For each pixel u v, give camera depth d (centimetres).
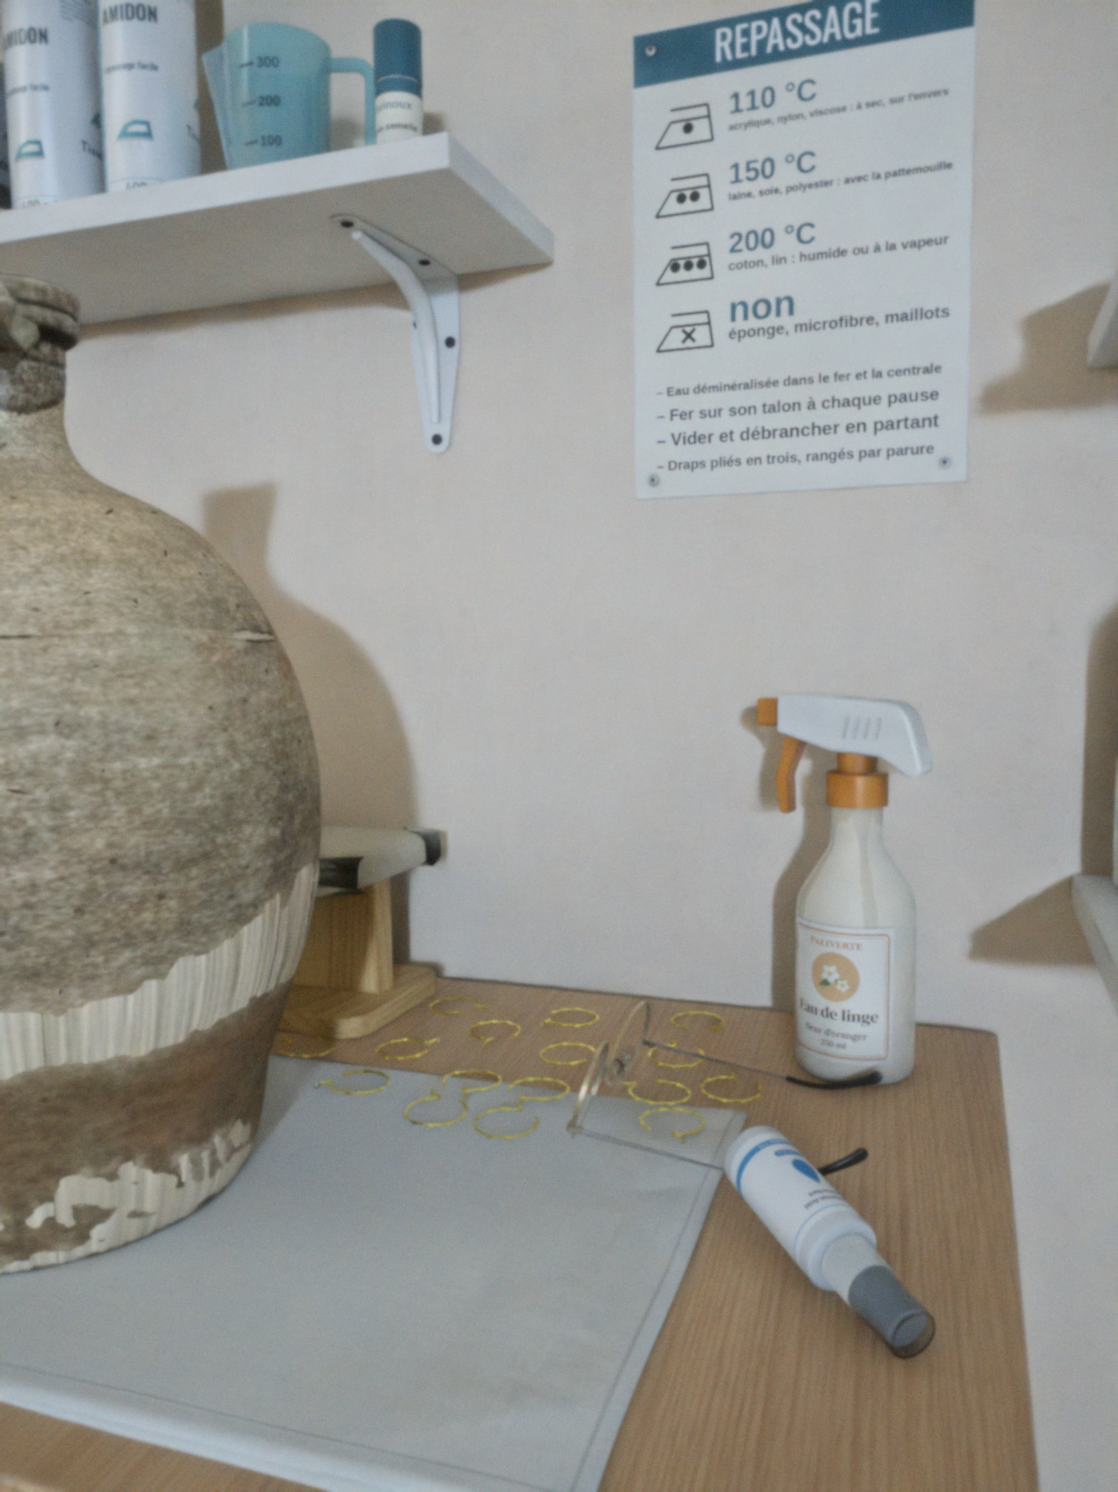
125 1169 45.2
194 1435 35.5
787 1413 36.5
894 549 71.3
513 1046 69.3
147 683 42.6
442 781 83.6
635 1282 43.5
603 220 75.6
